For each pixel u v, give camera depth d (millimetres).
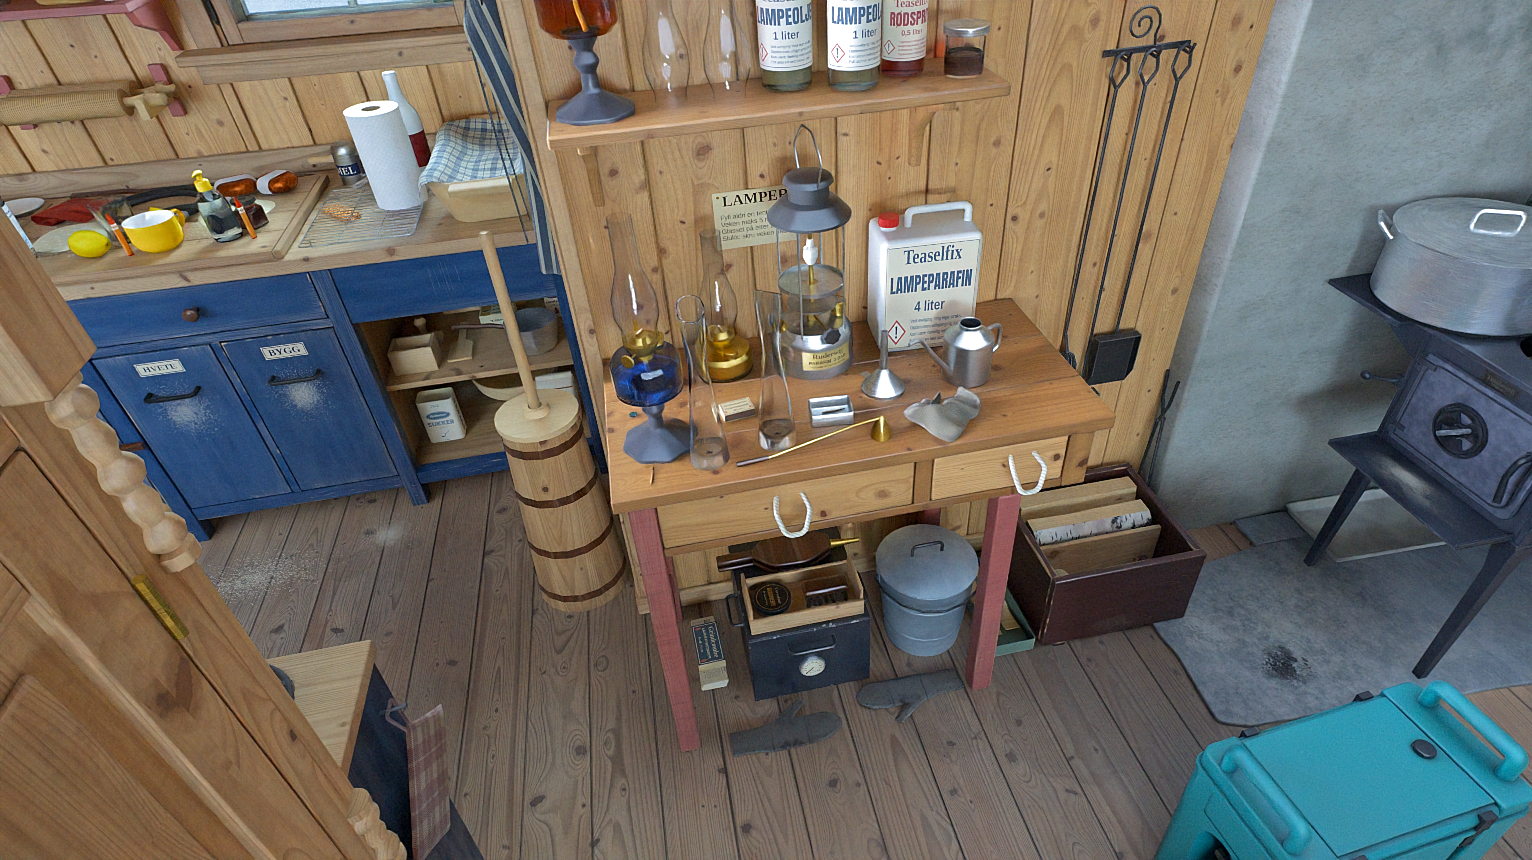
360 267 2048
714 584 2121
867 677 1935
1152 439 2079
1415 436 1735
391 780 1020
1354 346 1969
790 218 1405
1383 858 1224
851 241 1632
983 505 2160
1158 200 1716
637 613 2130
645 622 2106
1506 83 1626
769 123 1271
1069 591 1867
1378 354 2001
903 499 1491
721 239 1570
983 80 1330
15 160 2307
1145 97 1576
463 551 2340
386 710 1011
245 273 1970
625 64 1360
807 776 1760
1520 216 1634
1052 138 1587
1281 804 1204
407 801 1059
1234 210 1699
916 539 1926
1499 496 1545
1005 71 1492
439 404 2467
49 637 518
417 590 2233
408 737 1038
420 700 1960
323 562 2335
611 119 1257
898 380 1527
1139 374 1993
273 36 2250
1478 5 1519
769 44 1291
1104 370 1935
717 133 1454
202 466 2286
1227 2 1503
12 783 467
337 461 2359
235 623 697
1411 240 1616
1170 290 1861
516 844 1681
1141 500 2046
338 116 2390
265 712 721
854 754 1793
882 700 1877
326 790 806
